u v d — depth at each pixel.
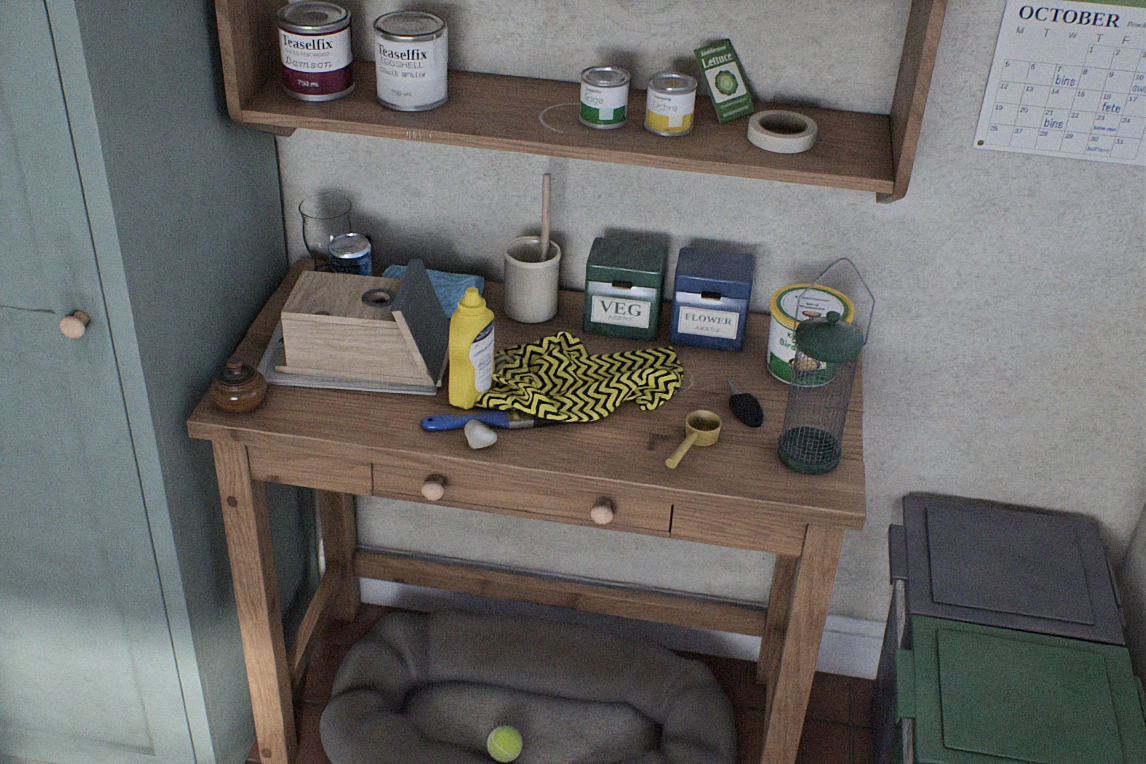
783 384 2.103
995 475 2.413
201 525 2.131
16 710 2.353
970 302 2.217
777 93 2.062
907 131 1.811
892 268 2.204
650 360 2.131
